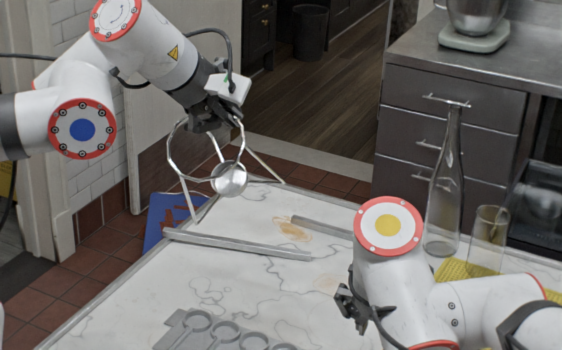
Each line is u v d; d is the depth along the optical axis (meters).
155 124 3.348
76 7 2.834
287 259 1.644
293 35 5.089
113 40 0.976
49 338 1.391
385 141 2.889
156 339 1.415
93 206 3.241
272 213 1.800
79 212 3.164
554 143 3.250
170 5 3.222
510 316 0.803
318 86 4.753
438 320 0.842
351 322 1.473
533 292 0.874
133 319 1.461
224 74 1.087
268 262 1.632
